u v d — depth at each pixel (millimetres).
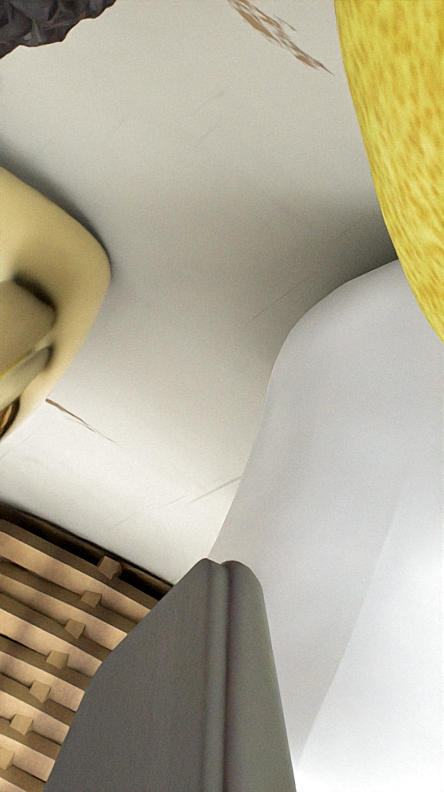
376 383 162
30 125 194
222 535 169
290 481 160
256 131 177
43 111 190
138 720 69
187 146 184
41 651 288
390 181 83
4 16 127
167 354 228
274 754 64
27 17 129
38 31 131
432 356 161
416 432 156
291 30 161
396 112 77
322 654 143
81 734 75
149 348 229
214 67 171
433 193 77
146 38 171
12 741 276
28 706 280
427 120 73
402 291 167
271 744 64
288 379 174
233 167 184
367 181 176
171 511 275
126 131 187
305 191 182
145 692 70
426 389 159
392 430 158
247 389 227
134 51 174
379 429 158
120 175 195
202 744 62
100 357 237
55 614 292
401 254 90
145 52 173
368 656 142
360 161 174
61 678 284
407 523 150
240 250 198
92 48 176
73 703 284
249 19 162
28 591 292
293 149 177
